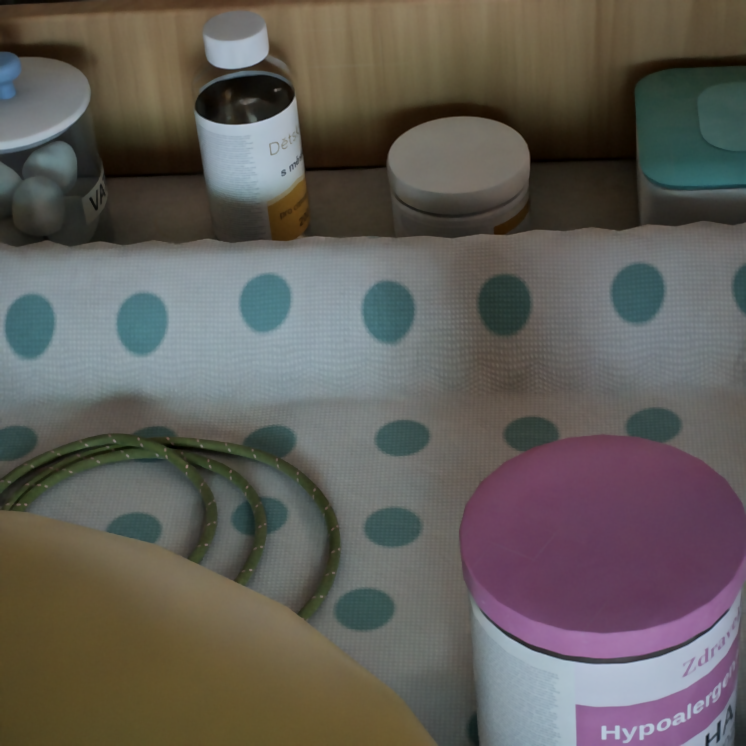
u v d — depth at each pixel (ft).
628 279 3.229
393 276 3.275
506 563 2.347
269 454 3.119
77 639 0.334
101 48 3.746
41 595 0.343
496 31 3.670
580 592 2.301
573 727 2.367
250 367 3.269
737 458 3.044
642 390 3.197
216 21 3.436
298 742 0.323
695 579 2.301
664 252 3.237
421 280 3.267
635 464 2.459
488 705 2.472
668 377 3.197
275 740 0.320
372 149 3.851
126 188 3.903
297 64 3.742
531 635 2.288
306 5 3.667
